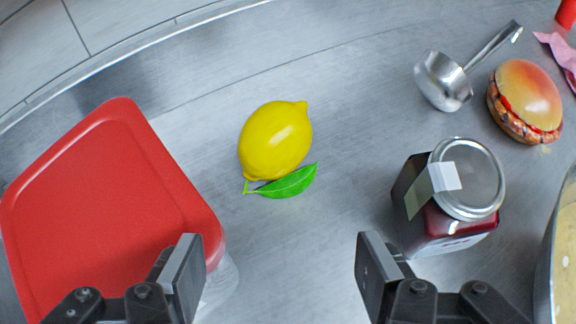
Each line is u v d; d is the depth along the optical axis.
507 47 0.420
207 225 0.165
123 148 0.196
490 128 0.338
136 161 0.191
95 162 0.192
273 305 0.258
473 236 0.217
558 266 0.201
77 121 0.306
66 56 0.266
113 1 0.252
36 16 0.210
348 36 0.406
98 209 0.175
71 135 0.202
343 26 0.387
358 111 0.355
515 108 0.294
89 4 0.239
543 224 0.271
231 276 0.234
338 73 0.386
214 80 0.367
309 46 0.392
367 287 0.105
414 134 0.337
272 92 0.374
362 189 0.308
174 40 0.297
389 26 0.422
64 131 0.305
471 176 0.199
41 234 0.166
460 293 0.076
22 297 0.140
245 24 0.322
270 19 0.331
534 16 0.487
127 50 0.284
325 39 0.393
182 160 0.334
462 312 0.073
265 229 0.293
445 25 0.441
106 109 0.211
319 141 0.337
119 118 0.208
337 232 0.288
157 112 0.362
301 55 0.399
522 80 0.287
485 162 0.204
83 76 0.272
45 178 0.188
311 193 0.309
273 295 0.262
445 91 0.300
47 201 0.179
